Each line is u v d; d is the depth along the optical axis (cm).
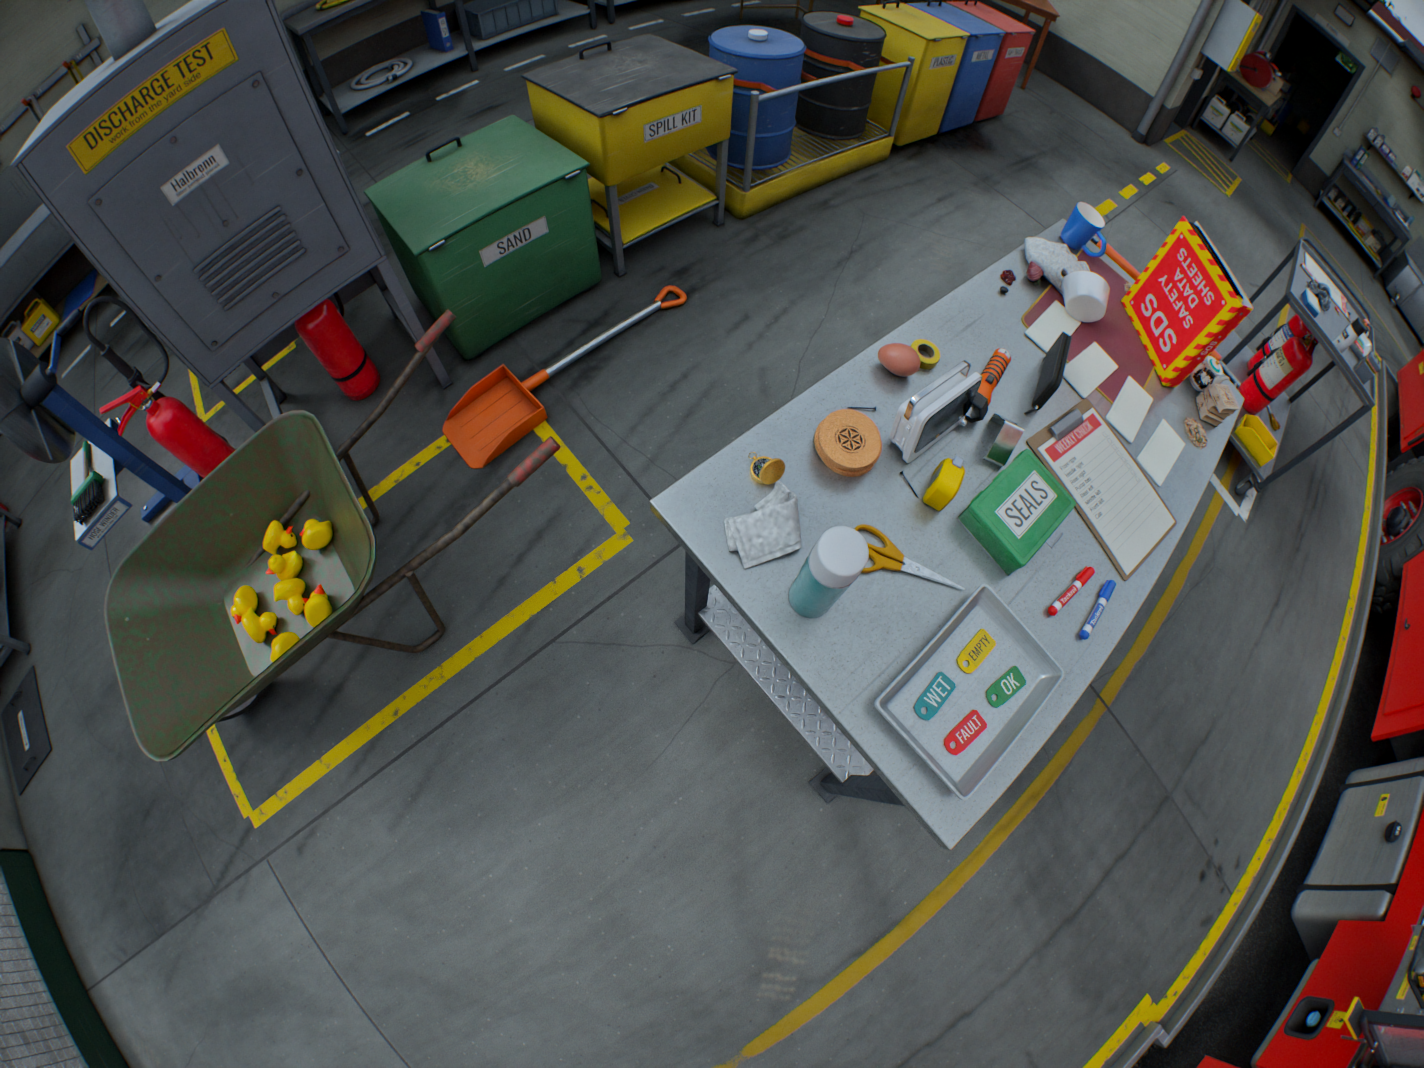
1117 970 121.1
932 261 220.4
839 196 234.8
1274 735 144.9
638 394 193.3
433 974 127.7
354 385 186.4
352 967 126.2
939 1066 115.5
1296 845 164.8
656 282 212.2
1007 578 86.8
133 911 121.6
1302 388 169.9
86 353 218.8
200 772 144.7
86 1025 86.8
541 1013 125.1
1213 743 146.7
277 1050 110.5
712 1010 126.4
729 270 214.8
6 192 136.4
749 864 142.1
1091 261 116.4
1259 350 176.3
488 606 167.5
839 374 100.4
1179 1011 108.5
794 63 171.5
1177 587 168.2
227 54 64.2
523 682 159.7
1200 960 116.6
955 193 241.0
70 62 112.1
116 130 57.3
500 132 167.6
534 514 177.9
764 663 139.9
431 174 159.4
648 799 148.6
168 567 121.5
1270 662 155.8
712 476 93.0
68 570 169.5
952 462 86.3
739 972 130.7
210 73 64.8
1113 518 90.1
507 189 153.7
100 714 148.3
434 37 273.3
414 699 157.2
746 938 134.4
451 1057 117.5
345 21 240.2
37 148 44.0
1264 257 257.4
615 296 209.7
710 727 155.7
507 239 163.3
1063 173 259.5
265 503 133.9
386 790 147.3
